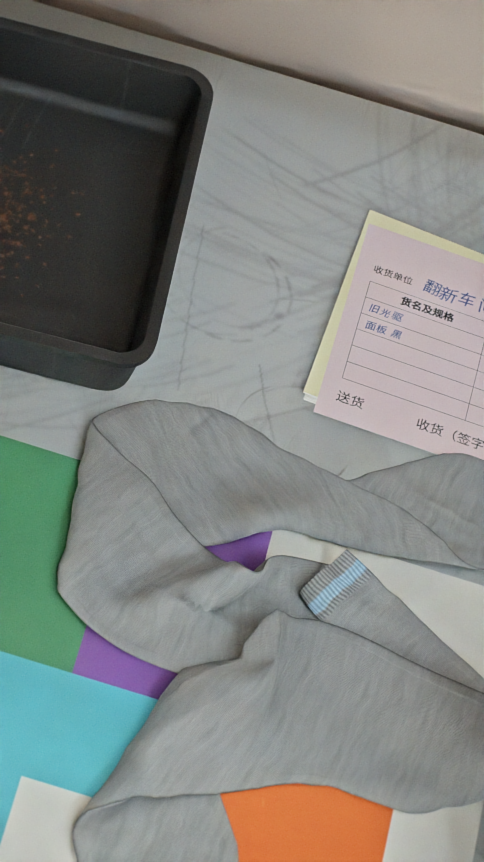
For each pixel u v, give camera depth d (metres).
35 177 1.131
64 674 0.990
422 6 1.168
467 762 0.996
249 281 1.131
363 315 1.131
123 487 1.030
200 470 1.061
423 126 1.213
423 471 1.089
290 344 1.116
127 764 0.959
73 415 1.066
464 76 1.207
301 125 1.194
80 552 1.011
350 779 0.990
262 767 0.984
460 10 1.164
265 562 1.016
